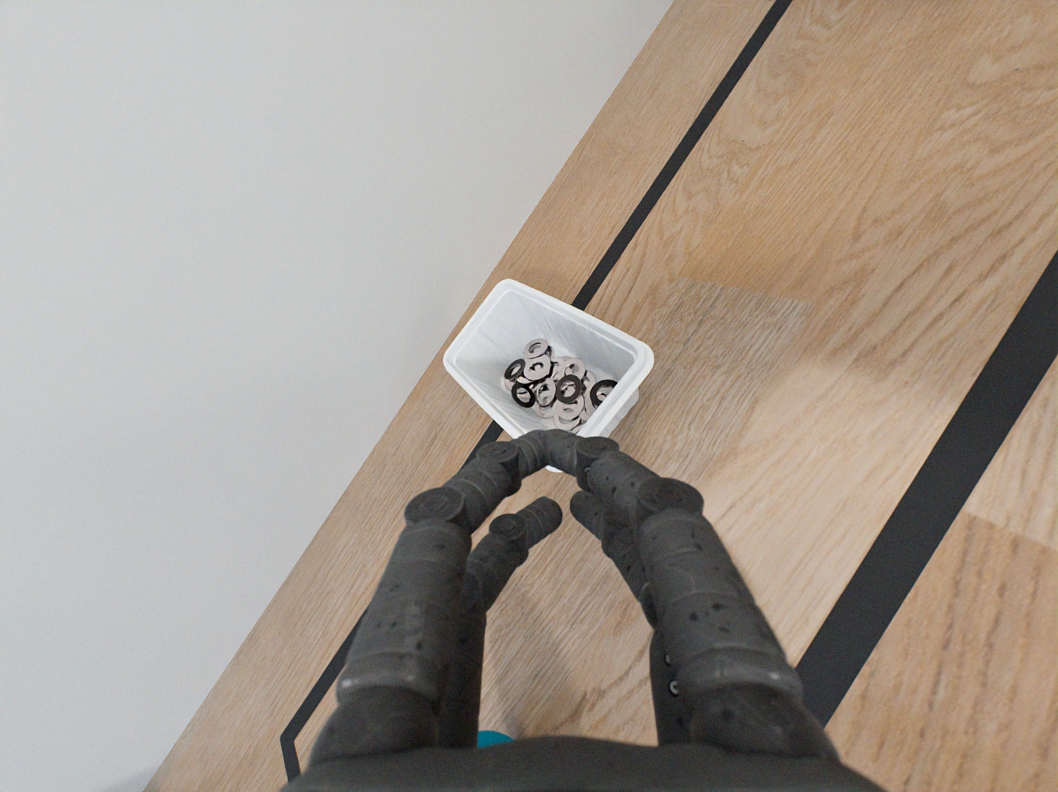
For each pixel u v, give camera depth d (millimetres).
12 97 191
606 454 112
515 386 330
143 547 333
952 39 261
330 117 285
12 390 237
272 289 310
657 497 89
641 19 447
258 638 448
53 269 226
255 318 311
